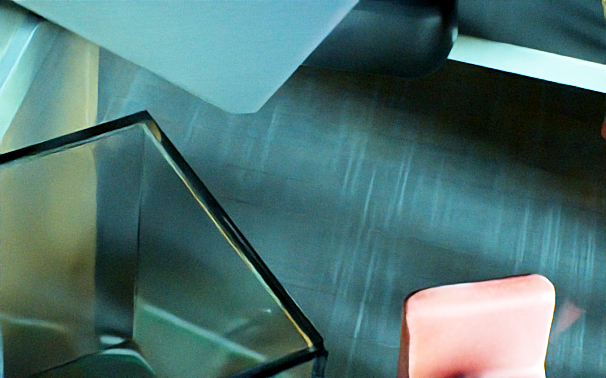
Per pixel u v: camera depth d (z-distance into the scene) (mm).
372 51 467
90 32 61
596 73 534
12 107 538
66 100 622
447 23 466
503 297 361
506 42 538
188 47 67
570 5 545
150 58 69
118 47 65
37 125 584
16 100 542
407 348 359
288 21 63
